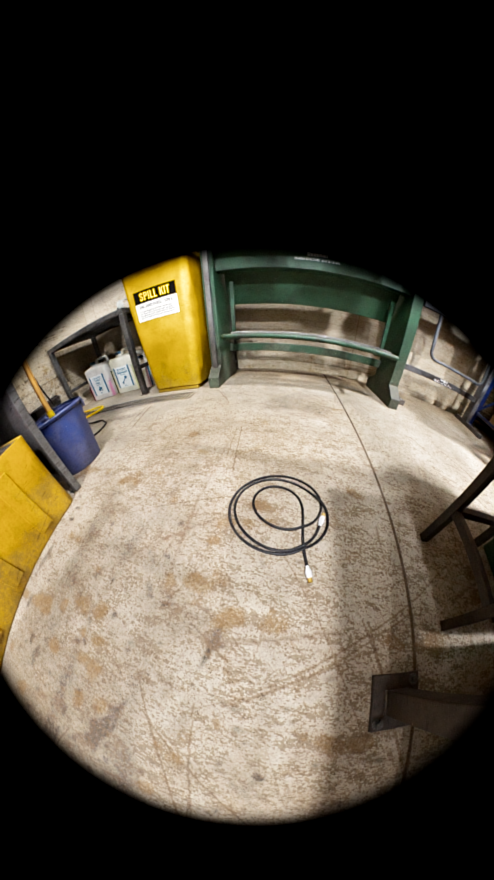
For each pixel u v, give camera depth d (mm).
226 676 286
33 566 381
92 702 231
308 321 985
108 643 303
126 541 436
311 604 355
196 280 519
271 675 287
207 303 635
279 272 530
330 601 356
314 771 183
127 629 323
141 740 206
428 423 908
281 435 681
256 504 492
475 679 216
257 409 824
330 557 408
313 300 685
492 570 351
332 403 904
